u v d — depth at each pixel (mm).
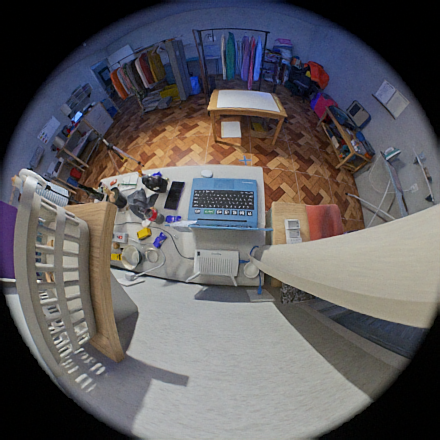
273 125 1645
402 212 440
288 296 336
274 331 192
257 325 223
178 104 1765
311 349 114
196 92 1871
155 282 484
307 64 921
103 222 96
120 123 1949
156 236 590
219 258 536
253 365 107
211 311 292
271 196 1400
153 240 587
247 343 162
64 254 53
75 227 91
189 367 99
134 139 1724
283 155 1513
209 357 125
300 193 1398
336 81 834
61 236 51
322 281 95
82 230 80
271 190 1414
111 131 1916
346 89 751
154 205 622
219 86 2026
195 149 1569
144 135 1721
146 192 641
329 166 1477
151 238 589
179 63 877
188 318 242
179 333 178
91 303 76
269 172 1461
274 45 924
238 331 202
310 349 114
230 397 54
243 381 79
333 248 101
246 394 57
